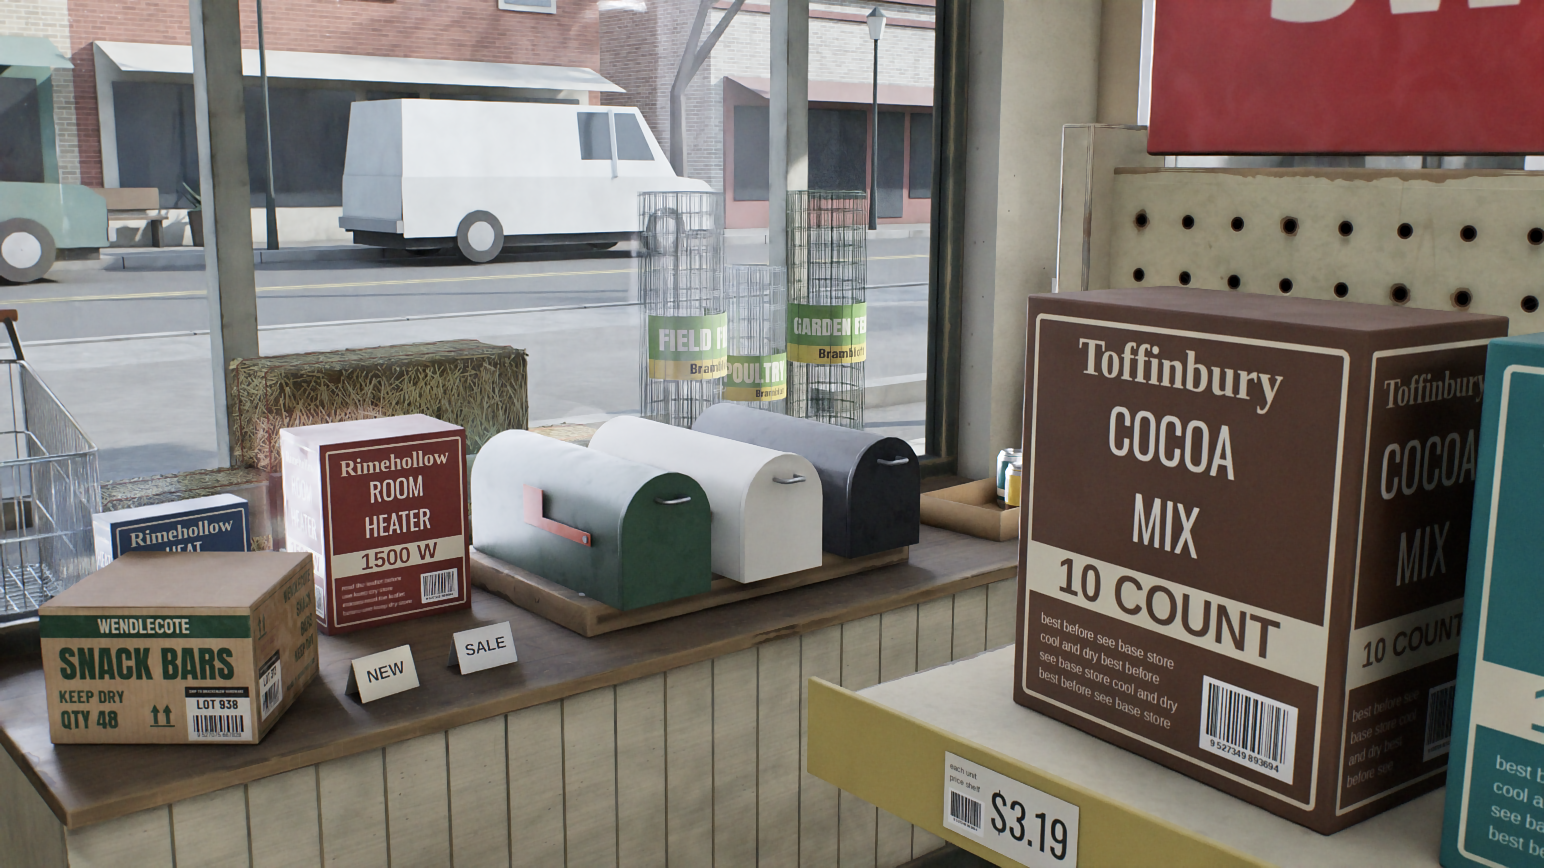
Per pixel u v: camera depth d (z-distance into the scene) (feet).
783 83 19.784
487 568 7.971
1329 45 1.953
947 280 10.746
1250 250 2.058
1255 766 1.635
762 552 7.674
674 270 18.635
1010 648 2.179
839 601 7.876
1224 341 1.613
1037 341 1.853
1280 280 2.027
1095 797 1.577
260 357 15.216
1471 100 1.817
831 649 7.794
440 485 7.499
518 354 15.913
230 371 15.087
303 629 6.454
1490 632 1.432
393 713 6.228
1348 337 1.485
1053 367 1.834
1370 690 1.570
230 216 15.119
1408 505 1.559
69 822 5.276
